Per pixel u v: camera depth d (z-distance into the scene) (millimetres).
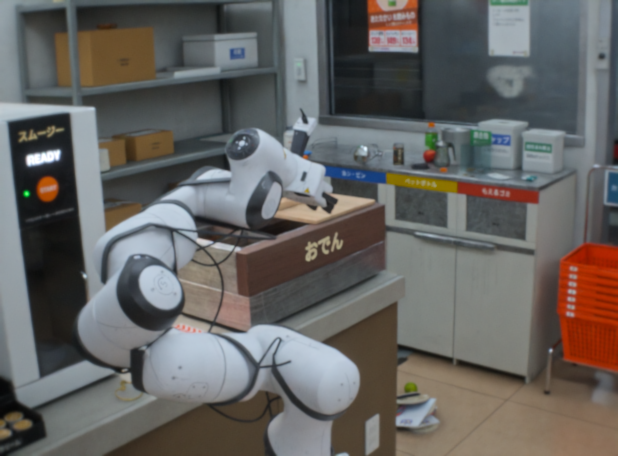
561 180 3371
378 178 3653
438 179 3453
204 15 4547
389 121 4115
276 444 1343
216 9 4615
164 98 4405
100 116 4074
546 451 2854
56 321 1804
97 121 4063
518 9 3584
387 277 2427
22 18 3577
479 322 3479
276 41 4381
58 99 3851
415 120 4076
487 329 3461
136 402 1661
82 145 1622
